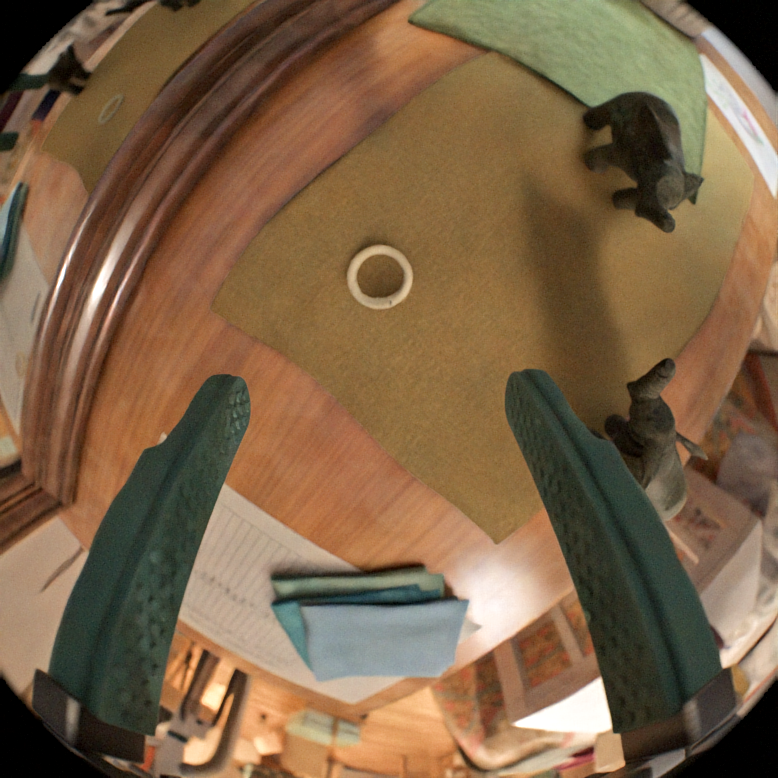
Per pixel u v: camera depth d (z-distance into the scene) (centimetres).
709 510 28.0
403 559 22.9
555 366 19.6
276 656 26.4
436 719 154.5
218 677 151.5
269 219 18.4
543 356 19.5
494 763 57.3
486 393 20.1
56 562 37.7
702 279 17.7
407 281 18.4
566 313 18.9
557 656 80.4
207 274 19.2
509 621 24.4
